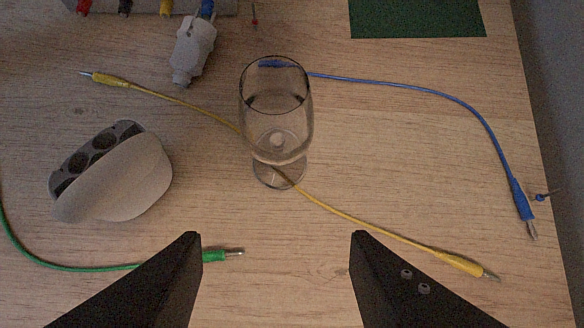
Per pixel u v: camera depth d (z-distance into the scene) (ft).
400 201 1.054
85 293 0.944
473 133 1.141
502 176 1.090
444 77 1.217
